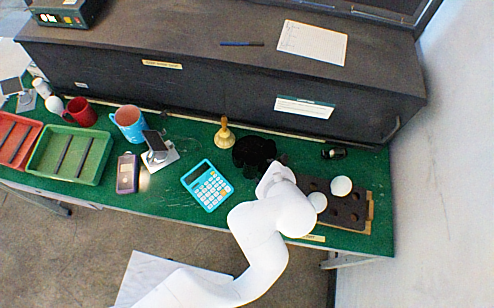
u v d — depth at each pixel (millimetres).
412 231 849
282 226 451
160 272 947
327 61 803
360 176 1003
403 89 775
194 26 841
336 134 994
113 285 1448
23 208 1597
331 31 866
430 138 841
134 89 973
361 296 1104
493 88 593
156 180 952
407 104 782
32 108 1053
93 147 990
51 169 940
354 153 1045
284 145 1044
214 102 962
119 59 838
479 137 625
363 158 1038
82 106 1026
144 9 870
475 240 578
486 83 619
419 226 817
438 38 859
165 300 355
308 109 890
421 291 734
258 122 1013
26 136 986
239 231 445
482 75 636
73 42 790
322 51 821
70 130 973
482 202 581
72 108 989
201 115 1028
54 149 976
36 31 810
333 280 1442
